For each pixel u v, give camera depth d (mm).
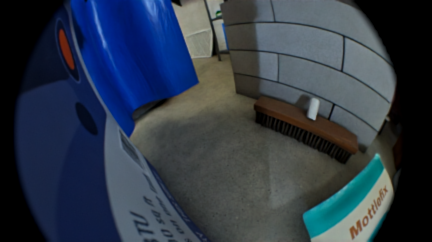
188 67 432
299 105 334
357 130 174
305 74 256
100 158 77
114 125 189
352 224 54
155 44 316
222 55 1307
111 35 267
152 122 531
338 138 185
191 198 258
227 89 593
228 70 816
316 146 250
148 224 75
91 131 84
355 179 114
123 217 54
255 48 329
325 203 128
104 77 245
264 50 311
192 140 393
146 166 247
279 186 228
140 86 447
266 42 286
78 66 91
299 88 300
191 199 256
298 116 269
